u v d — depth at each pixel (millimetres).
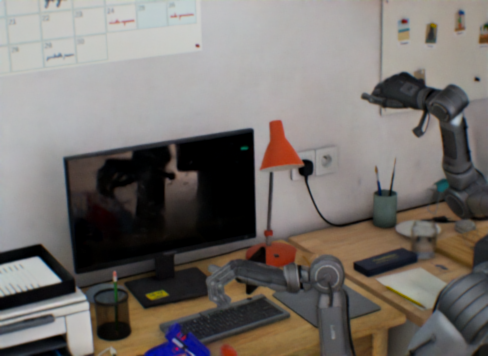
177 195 2134
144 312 2087
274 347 1907
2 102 2017
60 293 1833
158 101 2218
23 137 2067
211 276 1792
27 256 2027
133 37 2132
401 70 2569
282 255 2344
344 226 2593
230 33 2265
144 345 1930
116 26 2102
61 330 1825
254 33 2300
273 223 2503
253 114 2369
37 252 2038
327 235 2528
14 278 1912
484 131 2827
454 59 2662
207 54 2249
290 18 2342
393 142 2643
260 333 1971
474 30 2672
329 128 2508
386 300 2133
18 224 2121
